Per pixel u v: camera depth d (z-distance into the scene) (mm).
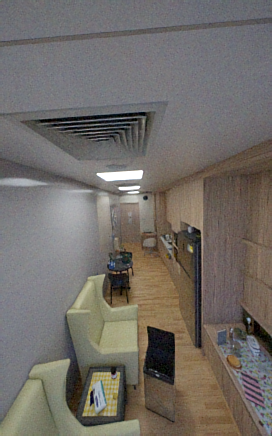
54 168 1235
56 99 418
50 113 472
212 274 1848
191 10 235
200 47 294
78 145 778
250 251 1722
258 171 1455
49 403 1005
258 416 1118
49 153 861
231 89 418
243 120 602
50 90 383
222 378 1527
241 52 310
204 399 1572
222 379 1529
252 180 1634
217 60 325
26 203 1079
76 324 1525
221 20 251
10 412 818
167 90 408
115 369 1448
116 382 1402
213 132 702
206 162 1343
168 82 379
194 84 391
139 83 377
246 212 1741
